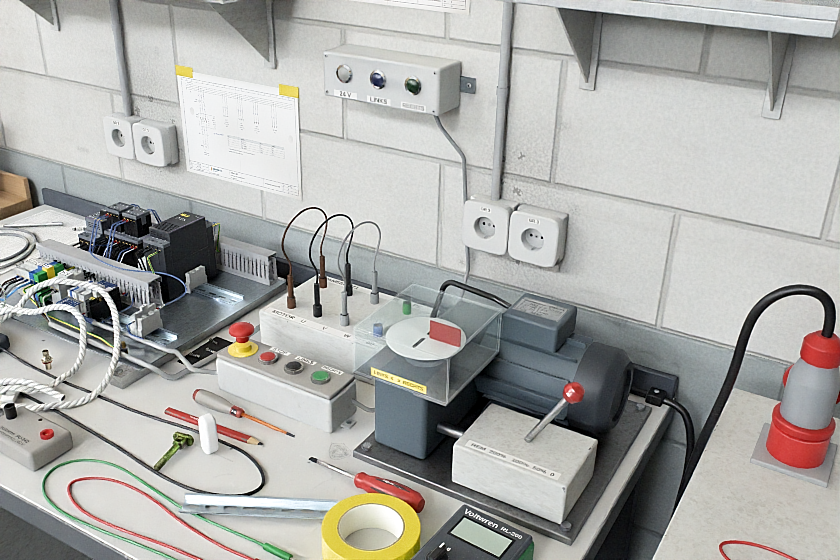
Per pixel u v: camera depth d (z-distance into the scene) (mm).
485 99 1365
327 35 1473
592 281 1390
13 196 2069
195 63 1655
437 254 1530
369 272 1628
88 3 1743
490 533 1016
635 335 1387
